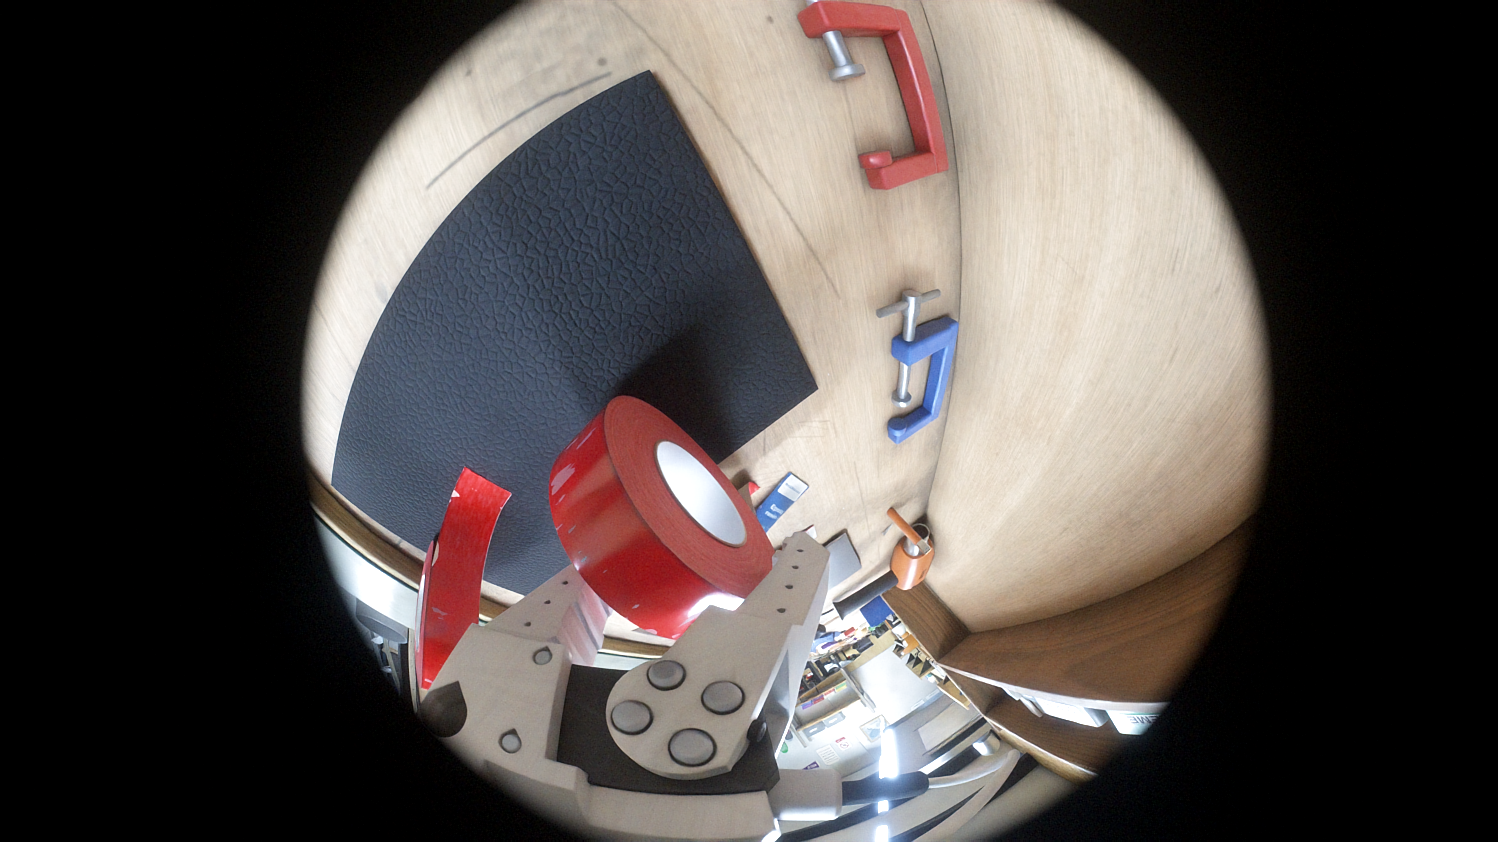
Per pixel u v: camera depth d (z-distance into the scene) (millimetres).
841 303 161
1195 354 58
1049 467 199
